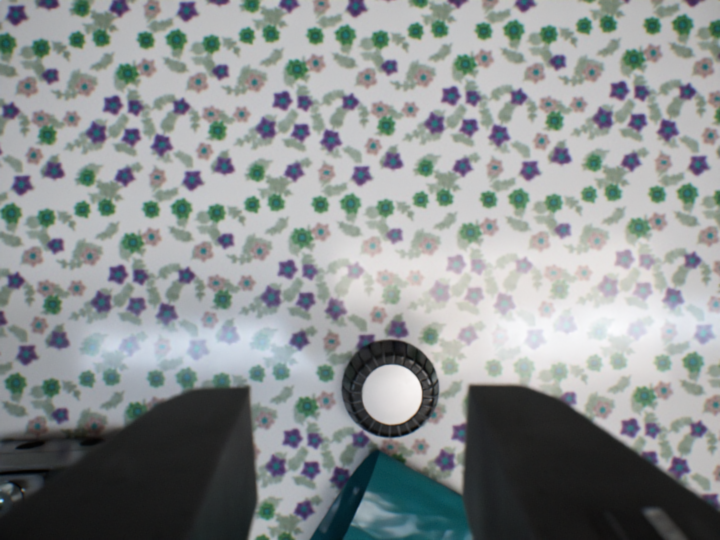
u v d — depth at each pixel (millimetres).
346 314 267
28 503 66
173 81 266
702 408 267
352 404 249
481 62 267
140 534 61
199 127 266
